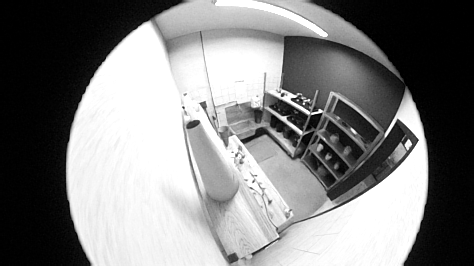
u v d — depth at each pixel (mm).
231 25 602
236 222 399
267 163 2546
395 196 125
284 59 1570
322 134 1719
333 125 1605
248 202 441
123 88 81
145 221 111
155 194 174
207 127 735
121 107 91
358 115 1018
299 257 426
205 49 968
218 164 312
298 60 1332
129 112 123
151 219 128
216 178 337
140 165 152
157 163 229
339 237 321
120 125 96
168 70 670
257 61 1523
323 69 1066
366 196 380
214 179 337
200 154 259
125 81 78
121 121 98
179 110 914
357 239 202
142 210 116
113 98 58
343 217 462
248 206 432
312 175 2330
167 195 223
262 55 1422
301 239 688
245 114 2553
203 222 382
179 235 186
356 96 864
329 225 538
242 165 1435
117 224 55
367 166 970
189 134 216
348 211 466
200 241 265
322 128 1887
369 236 154
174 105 703
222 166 331
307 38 740
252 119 2689
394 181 167
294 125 2079
